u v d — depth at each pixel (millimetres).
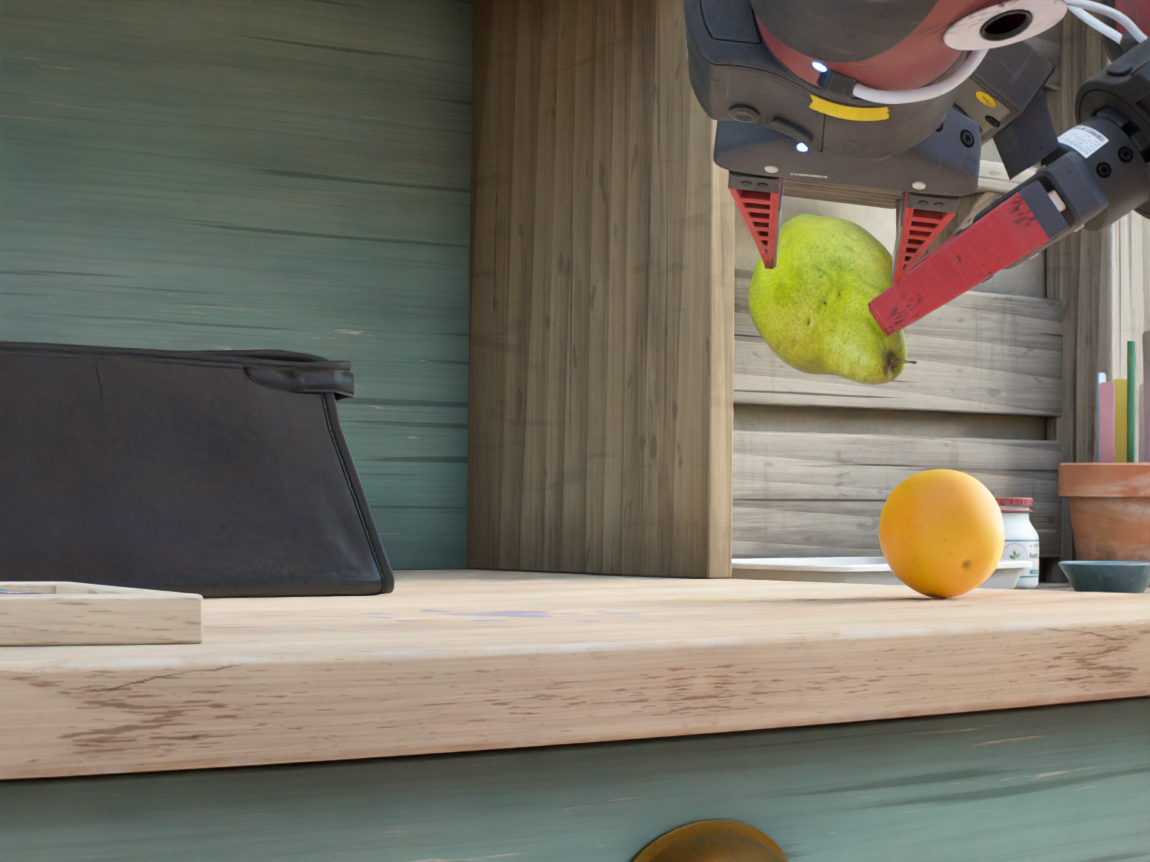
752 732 1063
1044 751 1186
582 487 1772
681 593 1447
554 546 1791
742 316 2031
